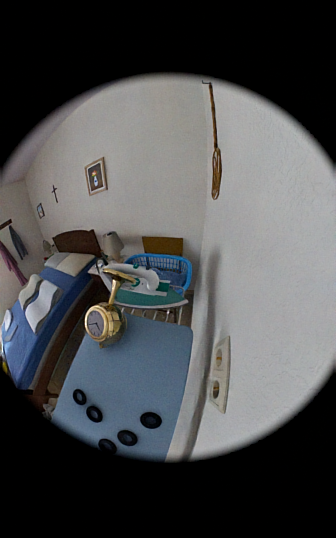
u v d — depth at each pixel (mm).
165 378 180
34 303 599
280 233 74
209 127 258
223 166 232
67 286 874
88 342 235
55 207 913
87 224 1044
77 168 583
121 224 983
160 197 761
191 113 248
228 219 252
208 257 561
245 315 133
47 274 1047
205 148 442
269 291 89
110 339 198
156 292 314
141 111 249
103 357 208
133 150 510
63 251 1453
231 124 85
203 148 445
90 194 775
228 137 129
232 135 108
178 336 270
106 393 127
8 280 591
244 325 127
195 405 160
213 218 461
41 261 1456
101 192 776
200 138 393
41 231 1320
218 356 178
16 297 749
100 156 529
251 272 137
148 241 973
